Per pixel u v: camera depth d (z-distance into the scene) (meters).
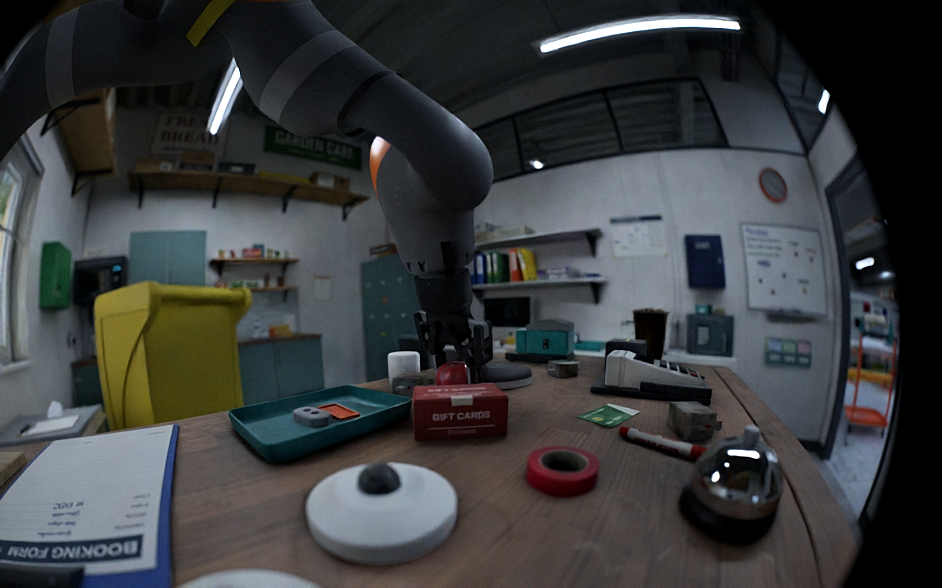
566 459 0.227
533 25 1.441
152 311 1.040
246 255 2.845
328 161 3.533
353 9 1.396
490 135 3.634
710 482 0.111
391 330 3.729
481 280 2.945
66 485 0.138
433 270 0.357
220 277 2.828
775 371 1.139
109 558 0.091
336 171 3.654
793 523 0.053
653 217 1.844
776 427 0.167
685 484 0.156
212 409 1.590
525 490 0.204
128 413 1.171
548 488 0.193
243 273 3.004
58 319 1.252
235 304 1.750
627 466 0.207
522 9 1.301
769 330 1.173
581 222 2.356
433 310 0.390
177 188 2.311
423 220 0.323
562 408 0.380
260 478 0.231
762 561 0.052
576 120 2.888
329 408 0.420
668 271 1.844
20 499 0.083
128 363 1.102
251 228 2.999
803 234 0.714
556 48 1.098
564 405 0.392
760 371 1.262
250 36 0.161
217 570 0.119
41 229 0.813
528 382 0.518
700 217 1.518
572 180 2.323
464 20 1.553
